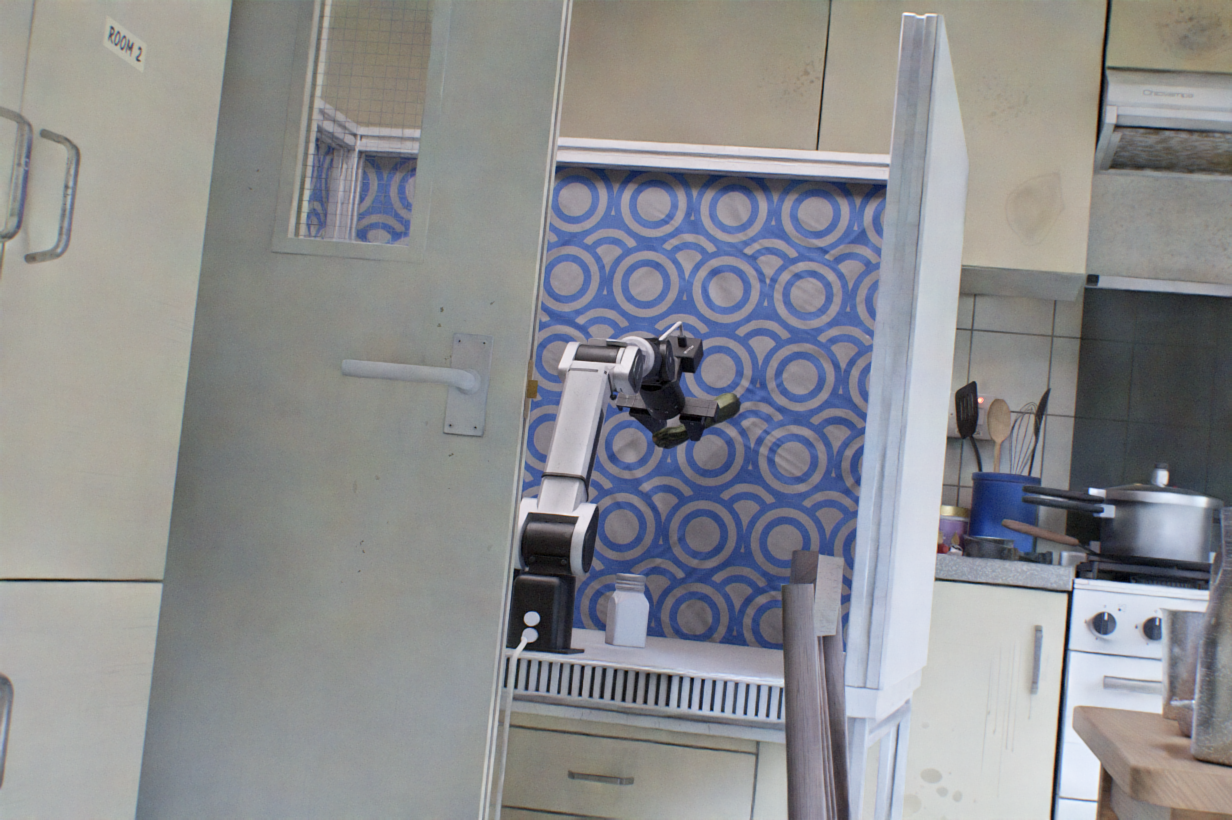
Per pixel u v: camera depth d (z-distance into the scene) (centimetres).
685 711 221.2
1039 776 313.1
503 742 221.1
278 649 204.0
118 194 174.9
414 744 201.0
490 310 204.3
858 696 220.6
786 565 304.4
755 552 305.6
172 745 204.6
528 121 205.6
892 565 221.4
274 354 207.2
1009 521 320.7
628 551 309.6
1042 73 349.8
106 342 175.0
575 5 364.5
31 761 167.4
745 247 310.8
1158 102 334.2
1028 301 378.2
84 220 168.7
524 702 229.2
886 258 225.0
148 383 184.7
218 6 193.6
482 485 202.6
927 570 281.7
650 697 222.3
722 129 357.8
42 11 158.2
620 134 360.7
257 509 205.8
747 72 358.2
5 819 163.6
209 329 208.4
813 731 159.0
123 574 182.8
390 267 206.3
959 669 316.7
